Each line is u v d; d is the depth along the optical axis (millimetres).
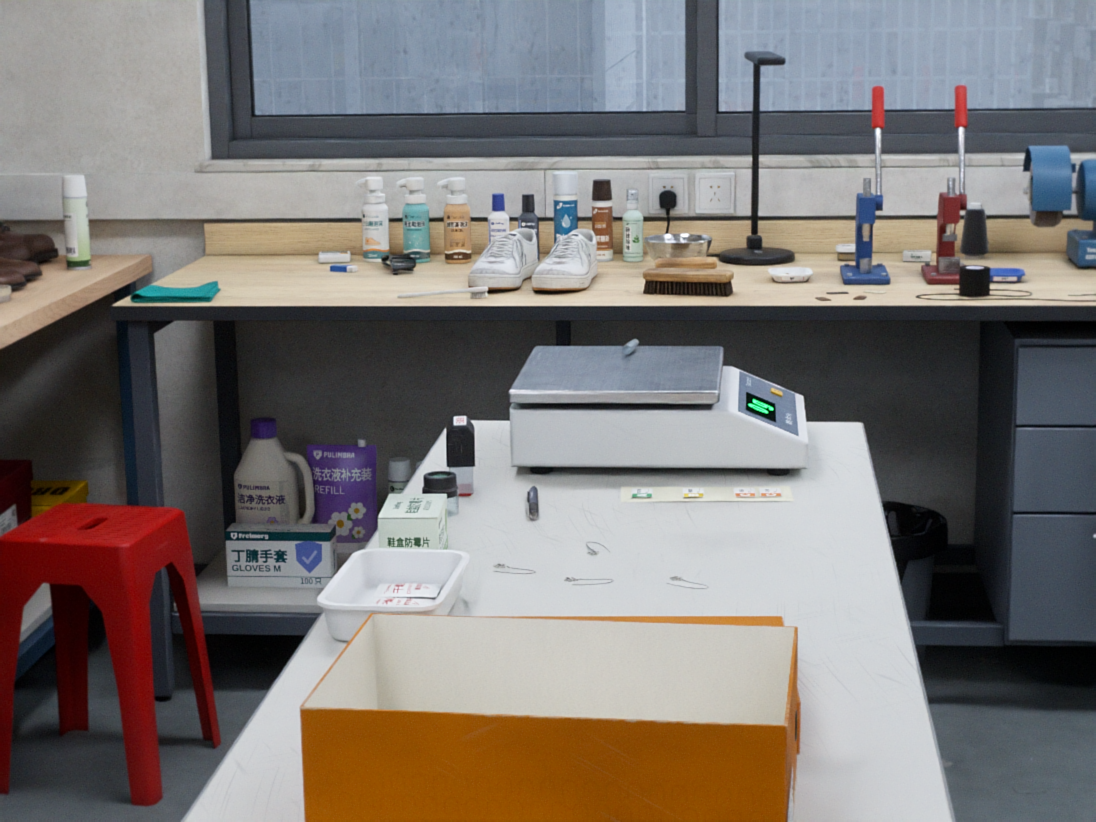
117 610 3504
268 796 1544
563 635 1559
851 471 2499
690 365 2602
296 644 4386
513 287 3932
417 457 4608
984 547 4230
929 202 4338
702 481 2463
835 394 4483
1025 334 3793
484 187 4425
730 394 2546
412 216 4313
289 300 3874
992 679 4099
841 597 2004
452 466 2401
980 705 3957
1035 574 3821
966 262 4210
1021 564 3820
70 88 4505
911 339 4440
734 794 1347
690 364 2608
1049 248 4332
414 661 1582
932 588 4551
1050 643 3865
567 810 1368
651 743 1348
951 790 3554
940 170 4322
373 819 1390
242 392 4616
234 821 1500
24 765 3739
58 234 4579
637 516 2311
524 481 2478
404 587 2010
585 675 1563
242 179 4474
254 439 4333
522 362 4537
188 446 4656
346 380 4586
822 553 2154
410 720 1370
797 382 4485
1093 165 4082
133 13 4456
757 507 2341
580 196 4409
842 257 4261
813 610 1965
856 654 1838
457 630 1571
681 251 4098
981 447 4294
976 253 4239
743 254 4246
